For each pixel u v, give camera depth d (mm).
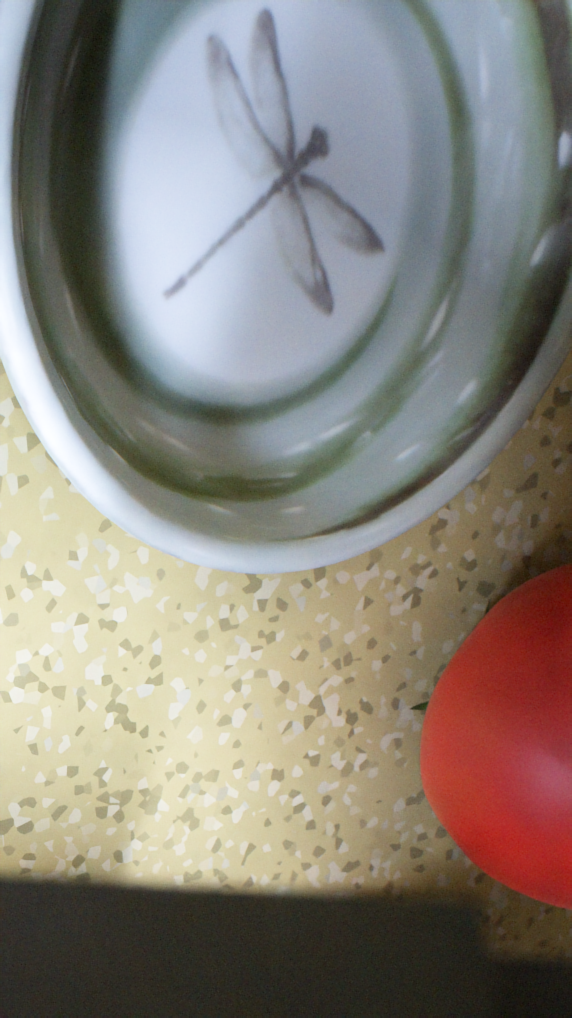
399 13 172
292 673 213
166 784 210
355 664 218
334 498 184
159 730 206
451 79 178
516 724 189
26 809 201
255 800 219
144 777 208
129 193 166
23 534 185
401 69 175
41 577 188
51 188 159
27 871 205
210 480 179
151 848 214
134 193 166
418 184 182
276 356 182
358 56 173
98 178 163
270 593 206
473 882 247
